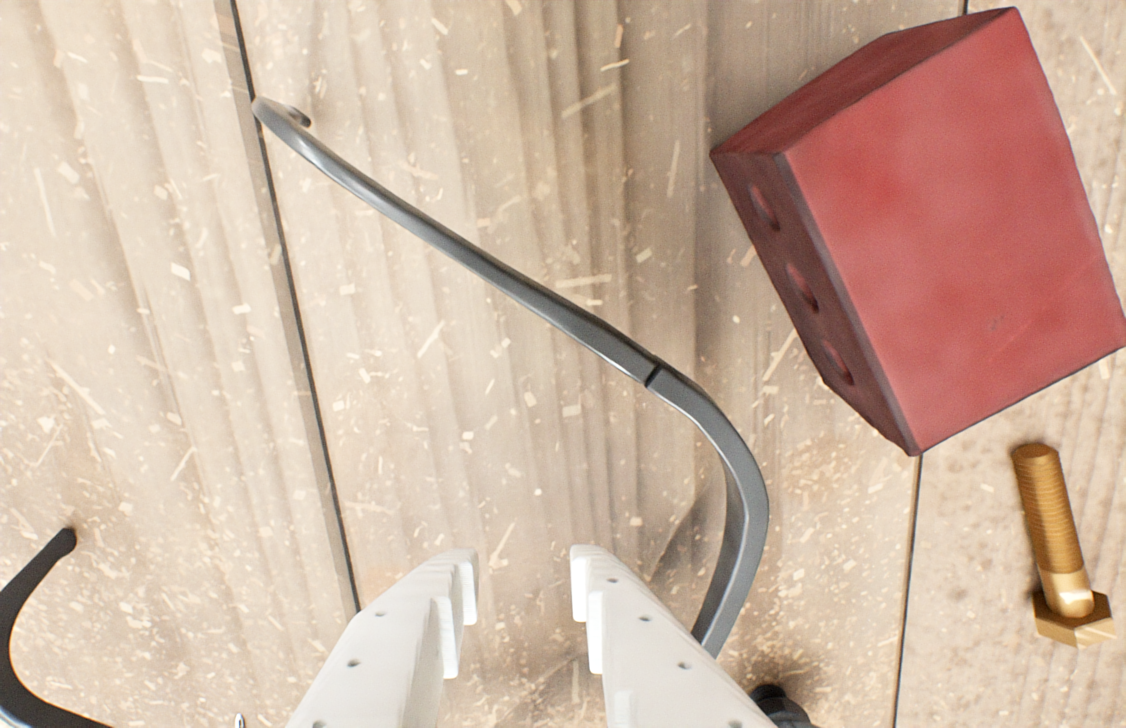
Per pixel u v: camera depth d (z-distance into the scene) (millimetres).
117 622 225
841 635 227
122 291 190
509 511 212
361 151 178
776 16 168
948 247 134
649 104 175
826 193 131
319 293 190
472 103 175
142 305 191
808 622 225
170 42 170
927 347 141
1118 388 200
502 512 212
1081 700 236
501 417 202
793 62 172
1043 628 211
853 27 169
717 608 171
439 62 172
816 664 231
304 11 168
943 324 139
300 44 170
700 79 173
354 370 197
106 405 200
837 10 168
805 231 135
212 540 215
